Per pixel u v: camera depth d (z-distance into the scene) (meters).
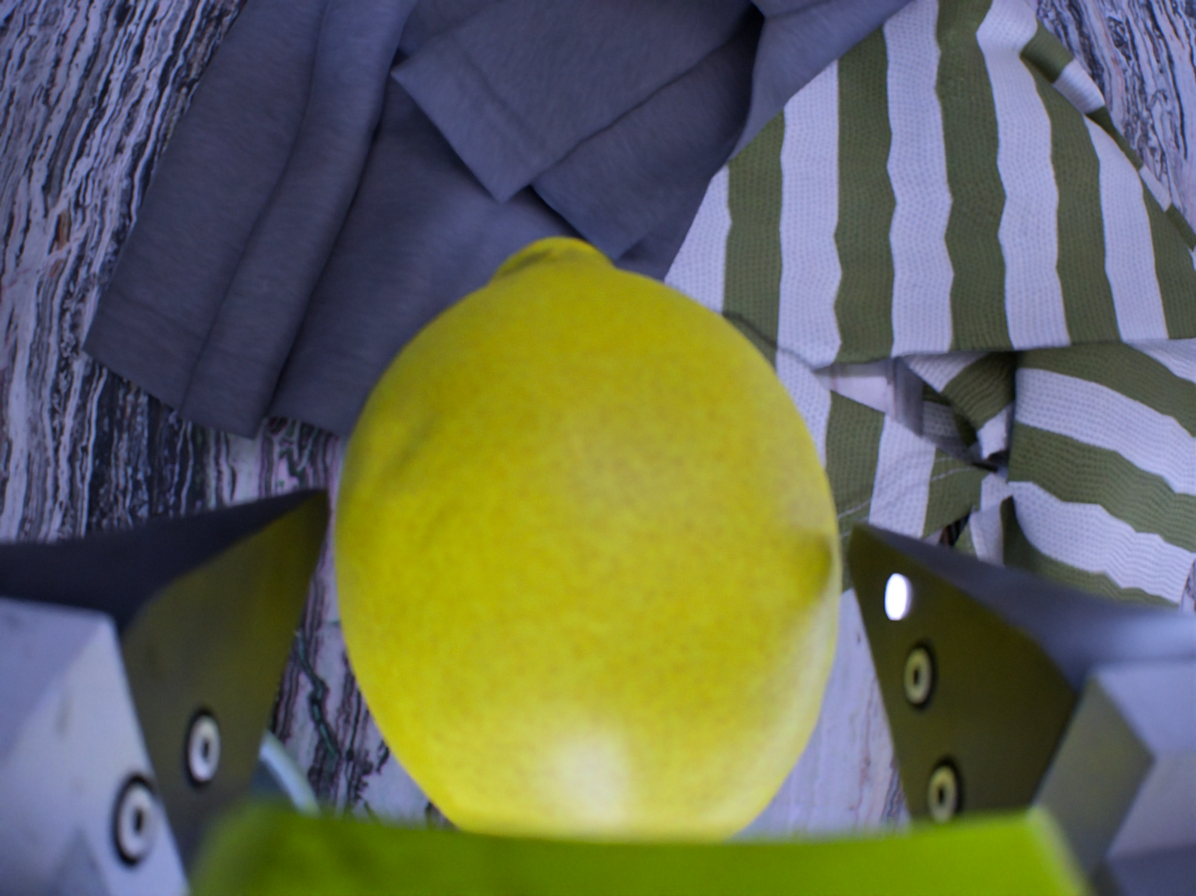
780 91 0.218
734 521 0.104
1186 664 0.059
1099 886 0.052
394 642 0.106
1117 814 0.052
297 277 0.209
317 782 0.208
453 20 0.216
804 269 0.226
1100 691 0.057
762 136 0.228
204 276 0.219
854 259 0.225
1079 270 0.203
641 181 0.211
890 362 0.229
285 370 0.216
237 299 0.206
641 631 0.099
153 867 0.061
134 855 0.057
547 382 0.105
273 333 0.207
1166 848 0.053
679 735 0.101
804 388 0.222
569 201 0.212
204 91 0.220
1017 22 0.202
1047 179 0.201
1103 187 0.201
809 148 0.227
